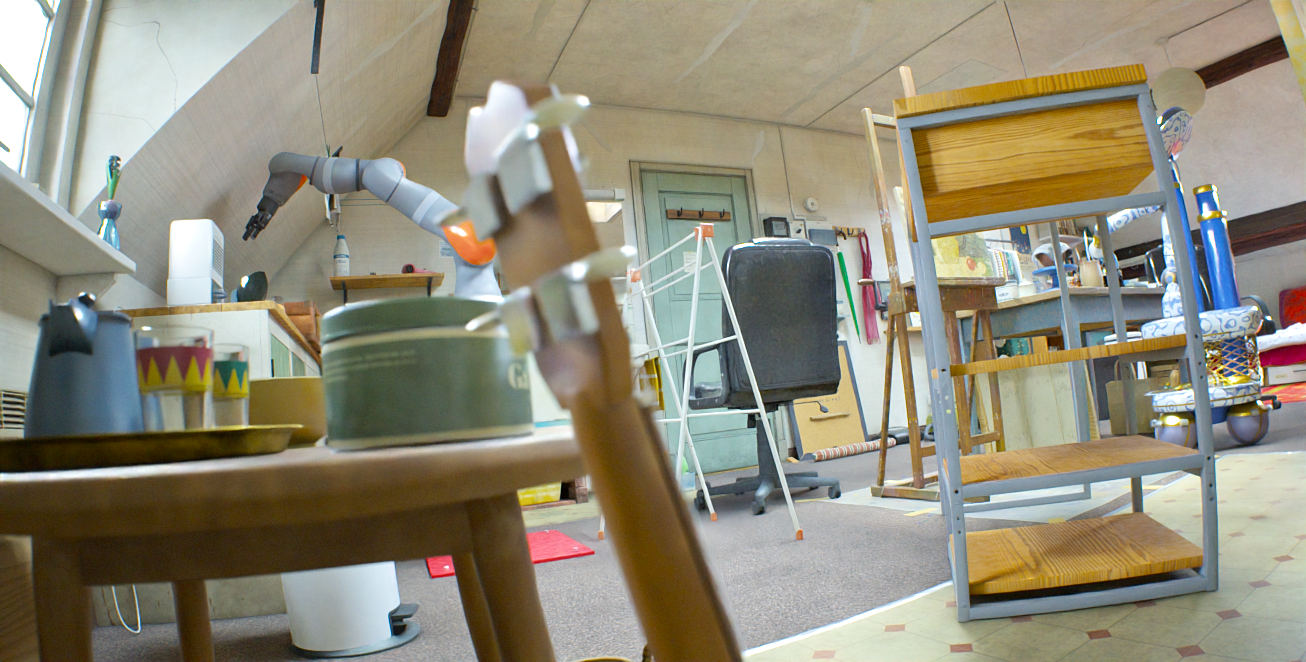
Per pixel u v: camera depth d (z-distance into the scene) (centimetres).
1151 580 107.3
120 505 21.3
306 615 119.4
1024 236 601.6
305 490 25.0
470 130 23.6
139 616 133.4
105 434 28.4
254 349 156.6
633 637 126.6
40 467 26.9
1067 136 109.1
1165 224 241.3
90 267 127.6
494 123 21.9
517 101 20.3
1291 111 381.8
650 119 441.4
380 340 32.4
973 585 111.8
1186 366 293.4
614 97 418.5
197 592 56.1
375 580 127.5
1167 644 79.9
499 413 35.0
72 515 20.7
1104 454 118.5
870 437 484.5
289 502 24.7
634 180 429.0
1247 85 383.7
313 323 233.8
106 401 36.9
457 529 41.1
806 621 124.9
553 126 18.3
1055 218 108.5
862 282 244.0
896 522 206.1
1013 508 195.6
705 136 458.2
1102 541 120.6
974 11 334.9
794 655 107.6
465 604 68.7
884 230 246.8
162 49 146.6
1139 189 549.9
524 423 37.0
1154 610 93.4
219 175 197.0
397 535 39.5
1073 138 108.7
